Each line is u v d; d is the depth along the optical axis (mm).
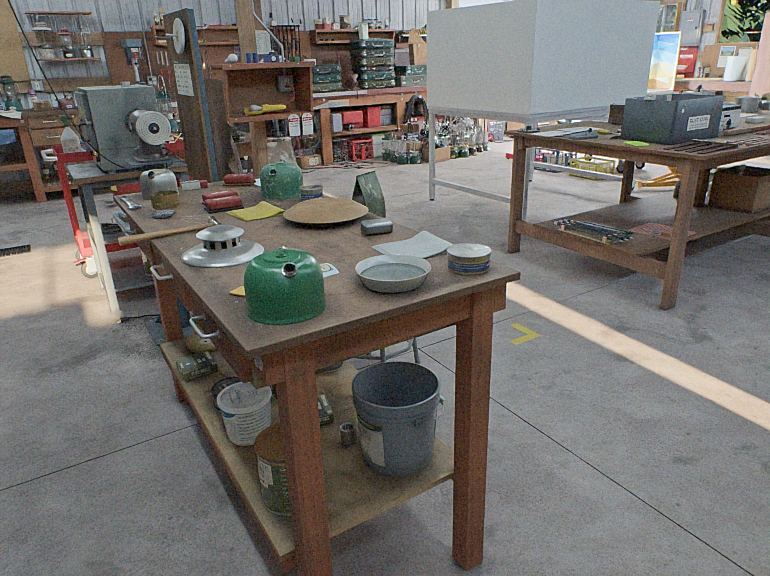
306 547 1263
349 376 2054
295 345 1039
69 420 2374
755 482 1924
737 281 3543
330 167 7588
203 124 2703
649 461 2034
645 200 4395
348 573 1632
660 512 1814
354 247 1506
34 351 2955
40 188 6114
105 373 2723
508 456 2080
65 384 2641
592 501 1863
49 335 3124
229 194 1997
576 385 2504
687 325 3009
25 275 4026
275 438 1450
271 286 1057
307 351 1106
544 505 1852
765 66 7093
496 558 1665
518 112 4463
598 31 4513
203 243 1450
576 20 4350
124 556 1713
